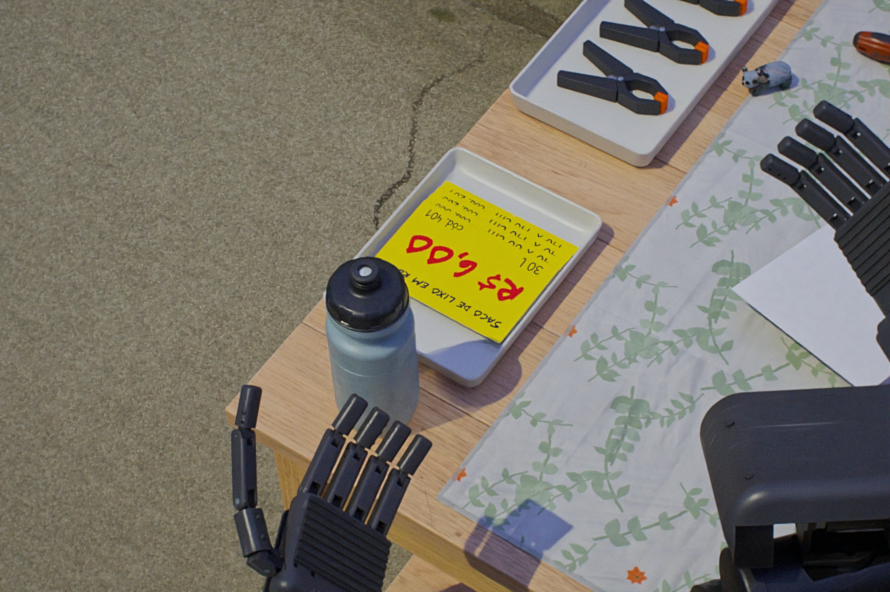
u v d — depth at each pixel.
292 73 2.930
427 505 1.619
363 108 2.884
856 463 0.861
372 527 1.387
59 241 2.747
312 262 2.713
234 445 1.323
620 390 1.681
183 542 2.450
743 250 1.769
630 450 1.645
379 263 1.542
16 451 2.538
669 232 1.784
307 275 2.699
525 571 1.580
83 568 2.432
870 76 1.893
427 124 2.861
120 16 3.012
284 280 2.695
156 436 2.547
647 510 1.609
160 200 2.788
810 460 0.866
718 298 1.738
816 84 1.889
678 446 1.646
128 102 2.903
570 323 1.727
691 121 1.867
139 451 2.533
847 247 1.443
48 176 2.820
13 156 2.845
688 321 1.723
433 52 2.948
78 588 2.415
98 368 2.614
